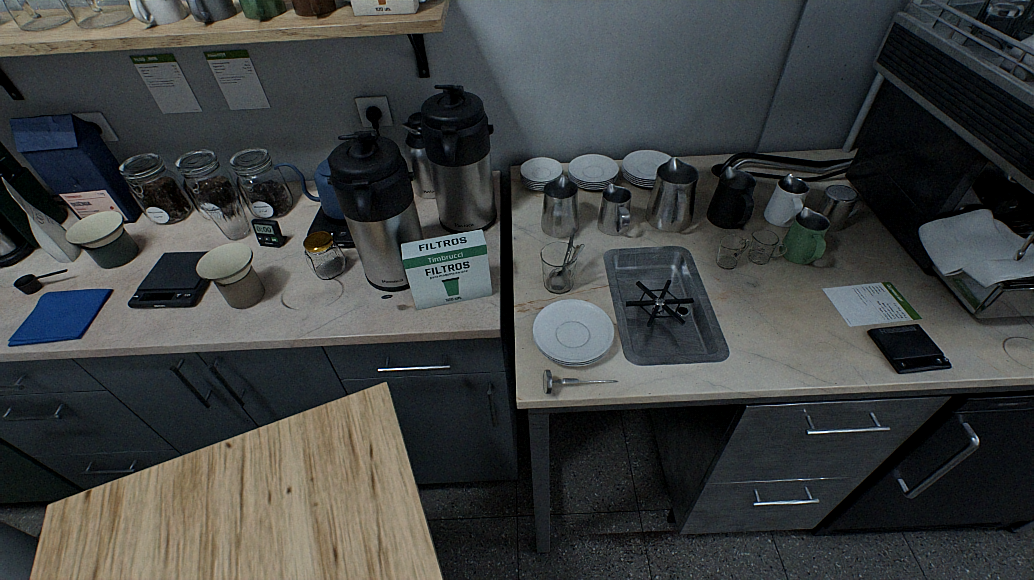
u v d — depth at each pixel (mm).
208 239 1302
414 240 1082
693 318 1072
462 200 1188
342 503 850
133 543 819
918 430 1094
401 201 998
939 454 1131
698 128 1394
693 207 1190
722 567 1519
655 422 1710
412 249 1009
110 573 789
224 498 865
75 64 1227
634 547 1569
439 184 1176
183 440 1390
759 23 1202
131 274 1219
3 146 1236
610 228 1195
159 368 1151
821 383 901
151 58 1219
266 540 813
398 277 1109
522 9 1166
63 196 1285
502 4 1158
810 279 1081
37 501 1757
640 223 1239
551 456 1789
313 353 1127
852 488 1281
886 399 976
